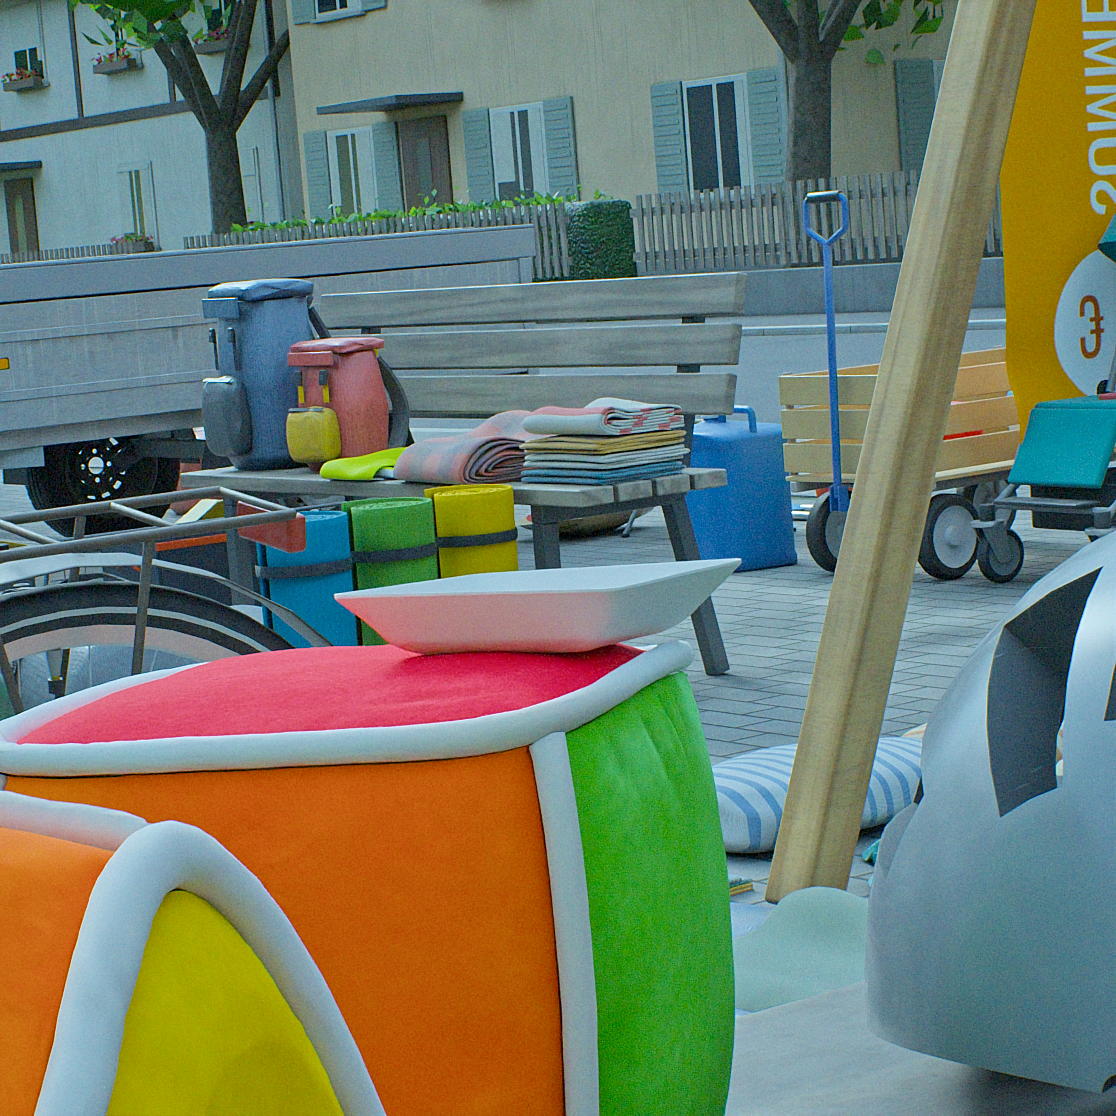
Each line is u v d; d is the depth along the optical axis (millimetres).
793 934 3643
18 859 293
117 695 599
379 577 5574
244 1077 298
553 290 6385
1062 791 624
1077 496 7038
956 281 3986
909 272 4008
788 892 3895
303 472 6689
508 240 9415
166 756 553
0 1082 270
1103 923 609
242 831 545
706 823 598
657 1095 564
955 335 3989
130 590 2470
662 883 565
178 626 2499
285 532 2522
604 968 549
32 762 561
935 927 643
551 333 6375
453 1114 534
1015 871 625
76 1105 266
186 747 552
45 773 562
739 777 4399
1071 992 613
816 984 3432
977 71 4000
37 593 2423
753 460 7825
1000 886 628
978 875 634
